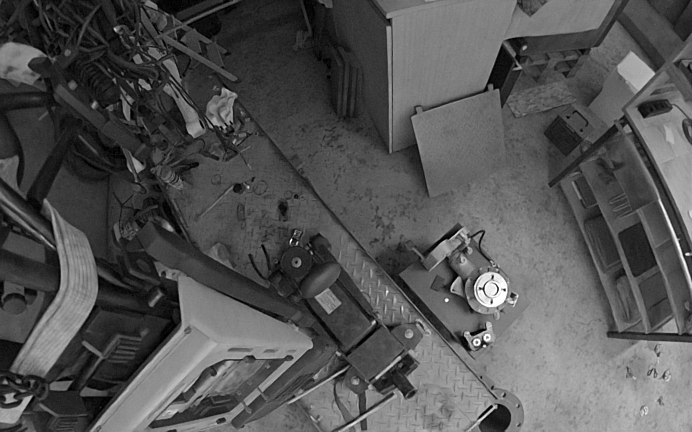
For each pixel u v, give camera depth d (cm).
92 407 27.1
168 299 33.6
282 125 204.4
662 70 74.4
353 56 161.3
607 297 146.6
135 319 25.6
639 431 128.3
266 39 233.4
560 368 148.1
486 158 176.8
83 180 174.6
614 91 163.0
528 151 187.3
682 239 105.3
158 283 26.8
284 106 209.2
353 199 185.2
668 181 89.7
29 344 15.6
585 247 166.8
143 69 50.7
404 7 90.9
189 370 29.9
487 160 177.8
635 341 146.7
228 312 35.6
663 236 106.7
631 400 135.9
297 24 236.2
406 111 152.6
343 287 108.2
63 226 19.0
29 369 15.8
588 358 147.8
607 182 140.5
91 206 179.1
